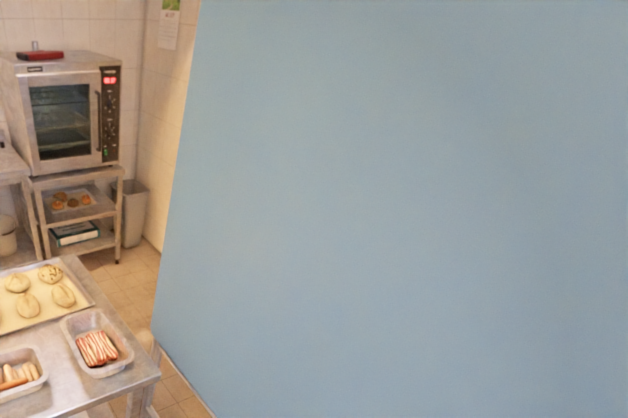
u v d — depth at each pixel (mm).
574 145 271
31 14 1920
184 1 1833
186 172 725
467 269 357
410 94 351
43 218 2248
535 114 283
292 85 459
